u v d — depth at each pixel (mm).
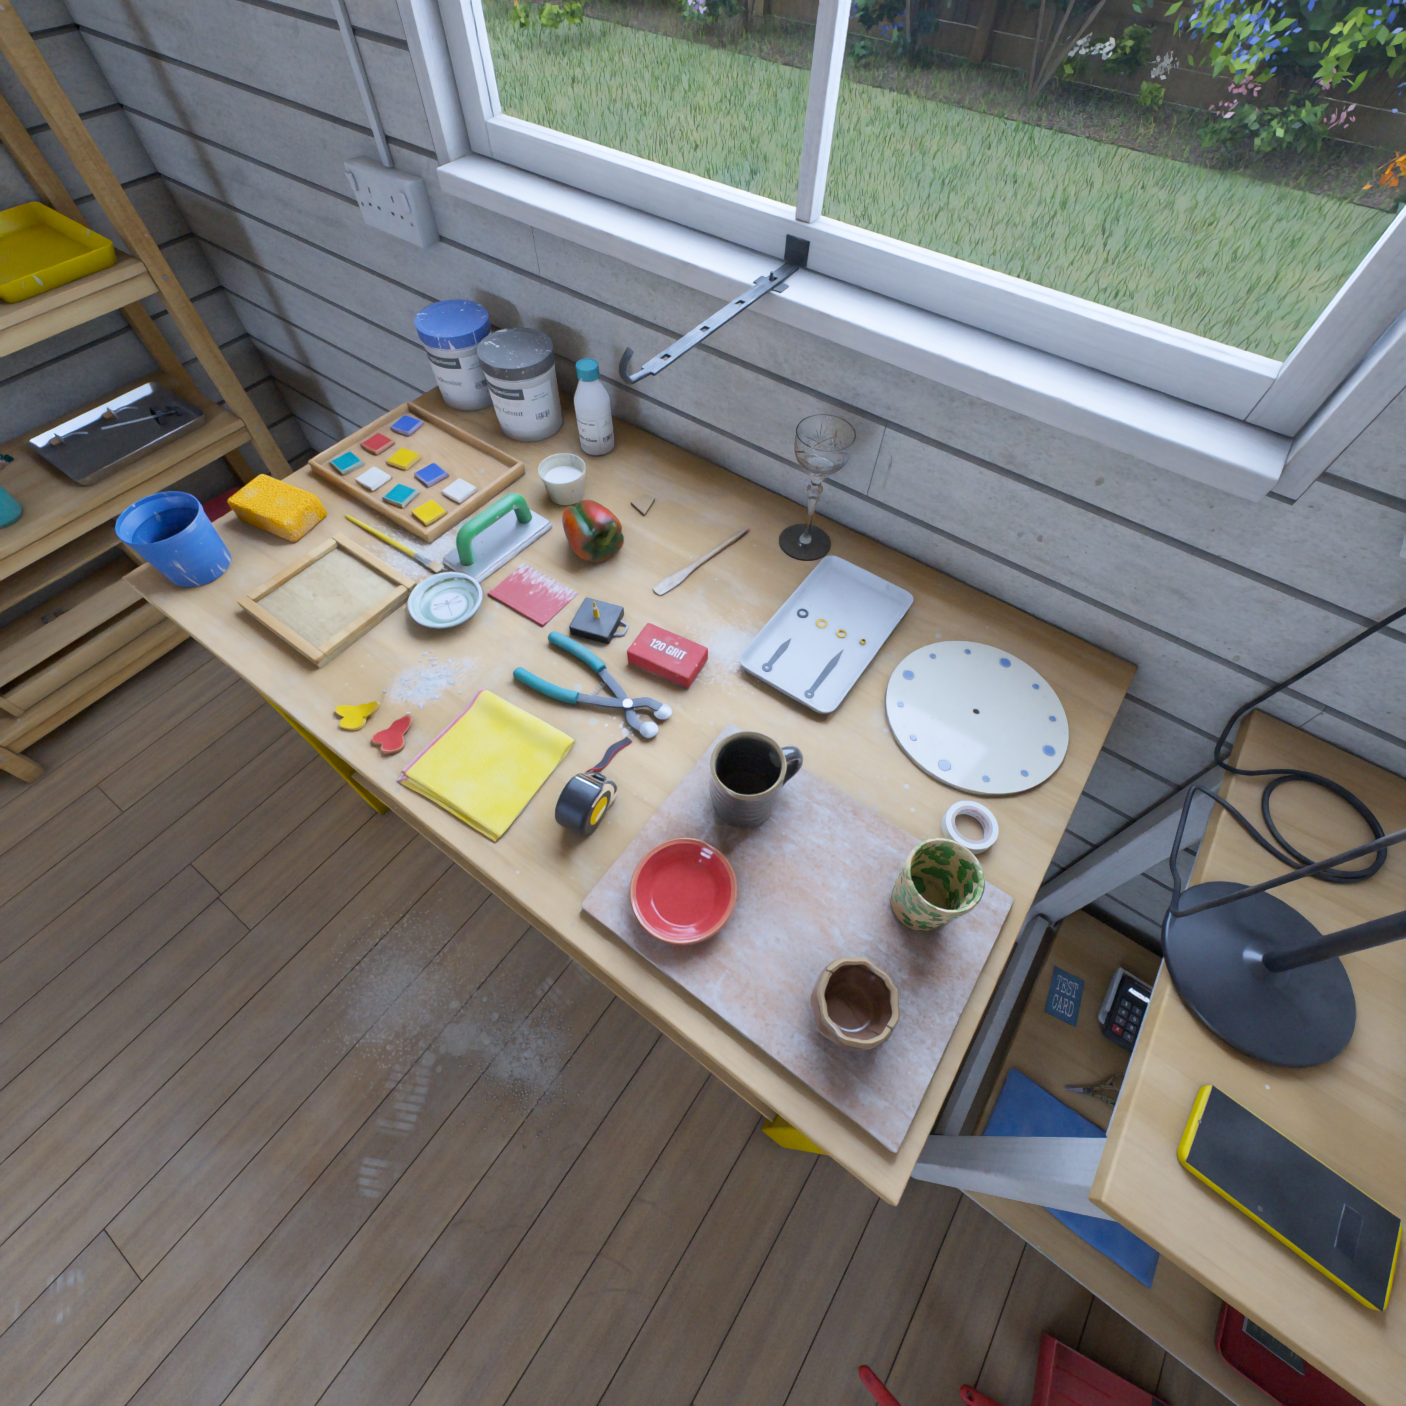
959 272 726
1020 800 766
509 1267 1132
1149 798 1025
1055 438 742
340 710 809
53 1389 1043
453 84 932
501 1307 1104
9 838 1524
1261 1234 539
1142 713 925
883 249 752
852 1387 1060
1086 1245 1004
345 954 1400
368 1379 1055
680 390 1022
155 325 1600
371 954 1401
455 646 872
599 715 818
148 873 1486
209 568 909
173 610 896
